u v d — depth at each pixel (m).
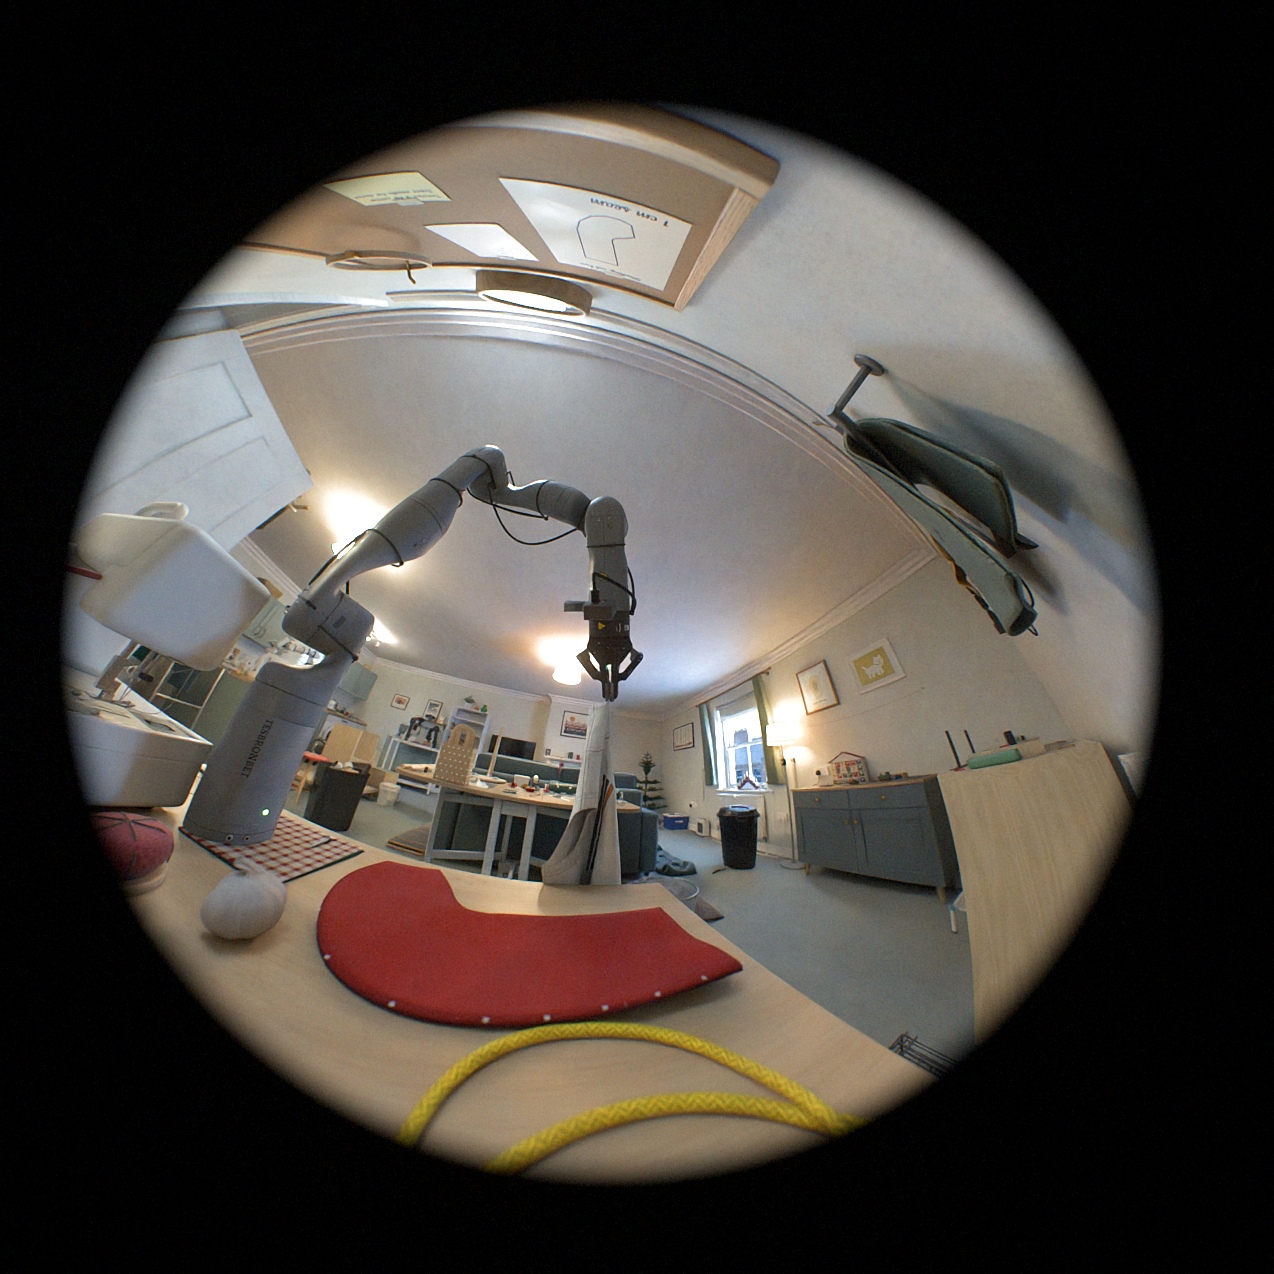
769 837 2.077
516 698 5.163
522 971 0.096
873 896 0.780
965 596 0.912
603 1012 0.069
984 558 0.097
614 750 5.136
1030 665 0.504
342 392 0.708
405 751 3.581
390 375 0.710
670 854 2.185
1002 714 0.629
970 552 0.120
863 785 1.171
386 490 1.307
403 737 3.696
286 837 0.133
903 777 1.003
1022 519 0.115
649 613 2.415
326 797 1.052
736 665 3.219
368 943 0.075
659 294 0.205
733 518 1.425
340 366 0.596
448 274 0.204
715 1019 0.065
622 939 0.145
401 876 0.167
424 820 1.985
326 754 1.614
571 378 0.837
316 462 1.014
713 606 2.220
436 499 0.315
